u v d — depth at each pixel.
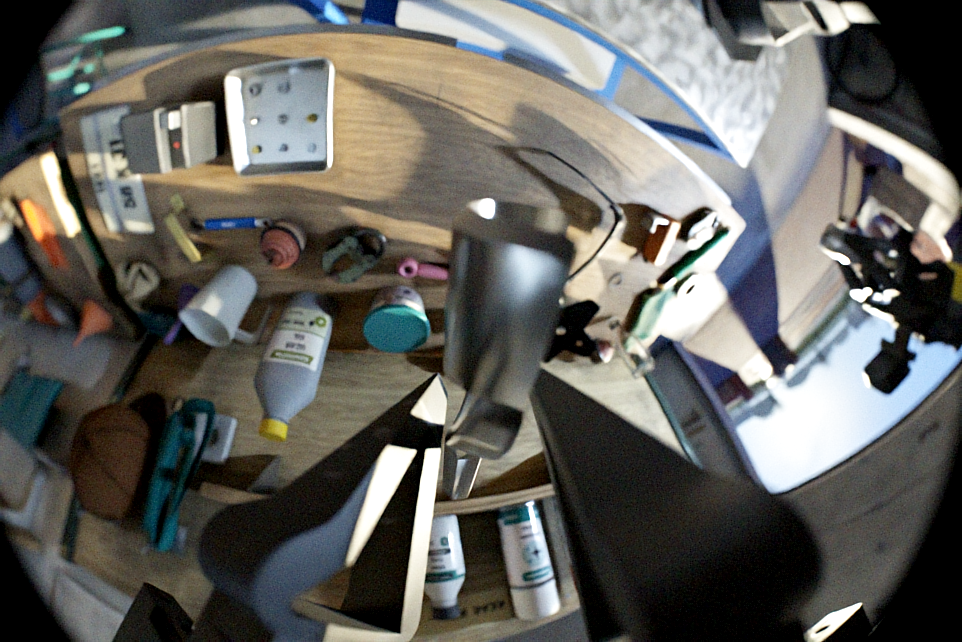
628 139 0.257
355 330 0.451
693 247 0.385
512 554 0.243
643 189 0.315
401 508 0.054
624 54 0.203
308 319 0.332
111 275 0.231
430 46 0.168
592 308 0.402
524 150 0.268
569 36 0.430
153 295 0.257
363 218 0.304
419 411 0.065
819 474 0.640
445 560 0.216
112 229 0.167
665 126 0.454
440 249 0.359
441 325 0.476
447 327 0.054
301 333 0.311
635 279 0.461
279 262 0.266
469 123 0.238
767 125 0.709
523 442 0.437
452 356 0.054
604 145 0.265
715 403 1.912
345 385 0.431
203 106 0.123
